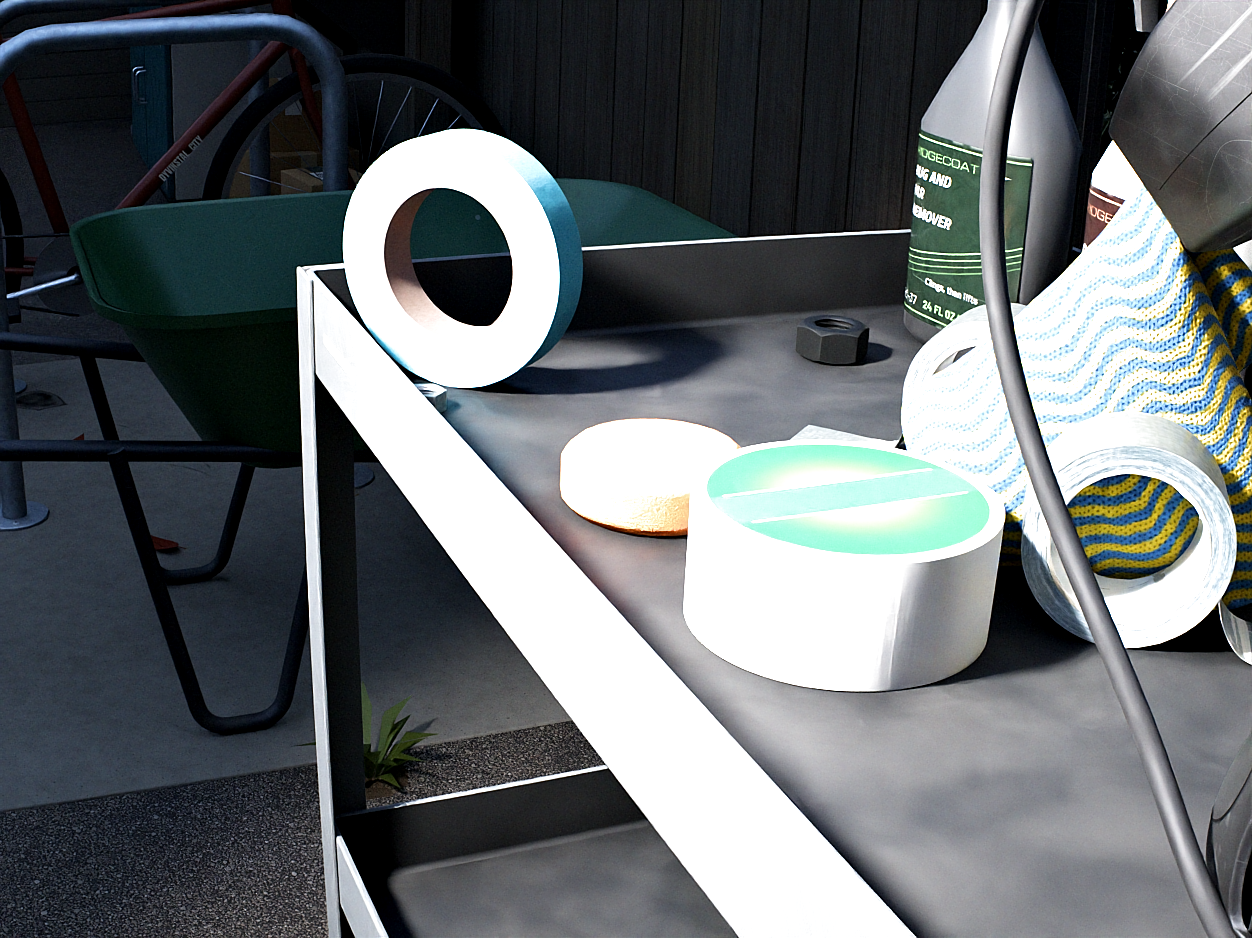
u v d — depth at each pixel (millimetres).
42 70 6163
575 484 652
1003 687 538
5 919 1619
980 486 579
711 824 418
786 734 506
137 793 1866
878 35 2133
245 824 1822
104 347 2185
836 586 518
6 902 1647
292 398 1868
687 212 2276
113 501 2672
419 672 2174
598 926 943
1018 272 836
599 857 1010
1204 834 455
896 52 2098
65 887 1682
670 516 638
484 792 989
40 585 2362
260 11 4338
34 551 2473
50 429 2982
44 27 2319
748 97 2503
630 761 468
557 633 515
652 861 1008
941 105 856
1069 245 847
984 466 601
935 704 526
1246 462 583
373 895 961
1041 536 561
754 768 394
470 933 931
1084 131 1896
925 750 499
